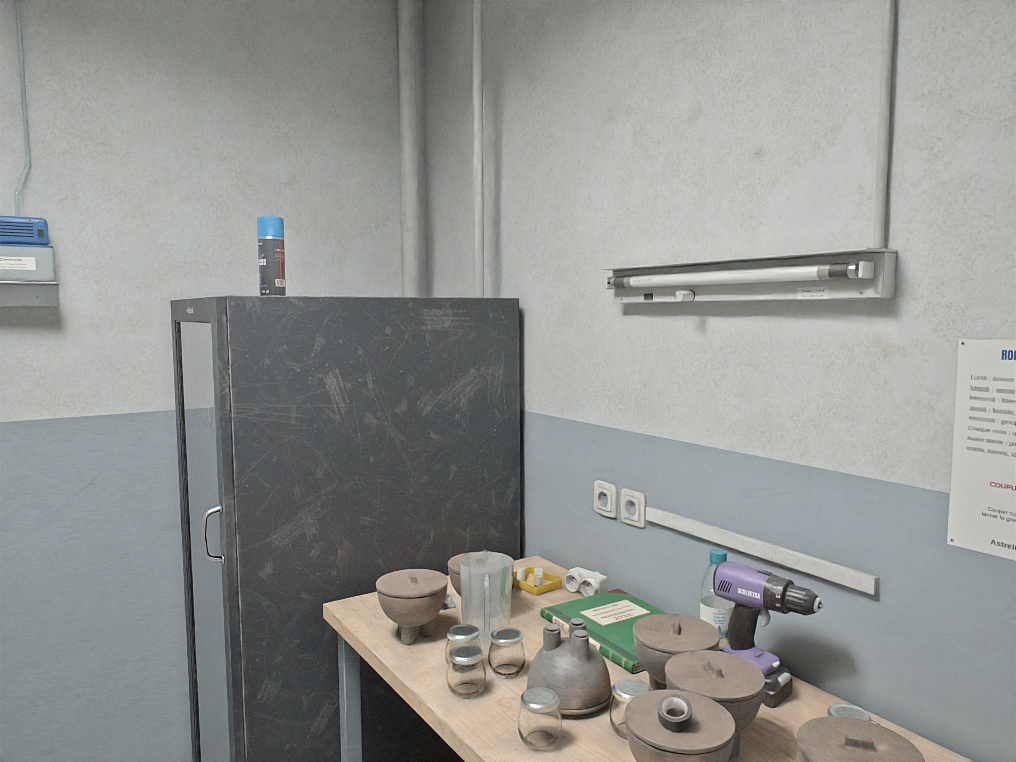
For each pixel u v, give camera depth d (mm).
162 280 2113
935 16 1119
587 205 1826
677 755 955
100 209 2014
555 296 1957
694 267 1498
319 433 1763
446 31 2361
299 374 1726
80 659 2073
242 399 1659
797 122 1326
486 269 2240
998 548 1086
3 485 1942
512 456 2076
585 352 1865
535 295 2033
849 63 1237
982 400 1093
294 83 2271
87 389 2031
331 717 1838
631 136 1683
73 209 1980
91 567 2070
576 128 1845
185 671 2231
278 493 1721
